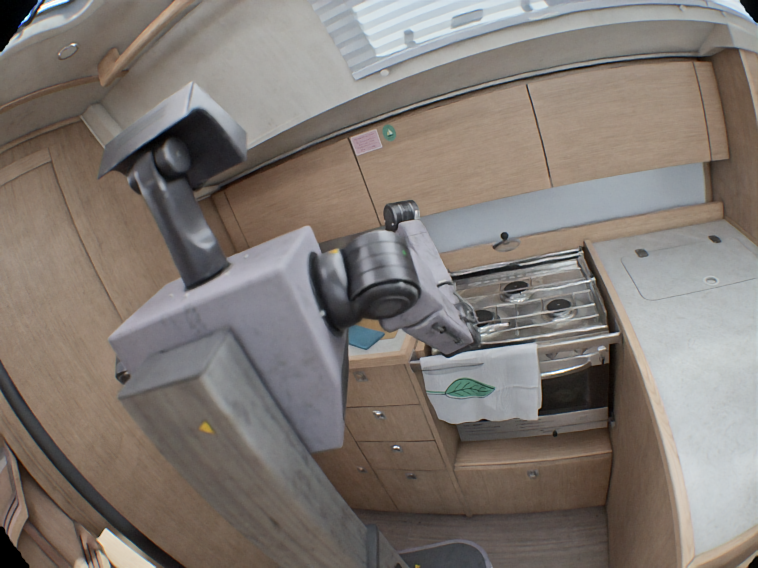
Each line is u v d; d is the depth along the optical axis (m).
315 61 0.803
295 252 0.450
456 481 1.256
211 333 0.414
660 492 0.471
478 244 1.455
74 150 0.873
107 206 1.004
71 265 0.866
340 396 0.465
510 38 0.685
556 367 0.968
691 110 0.824
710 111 0.795
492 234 1.419
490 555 1.180
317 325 0.445
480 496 1.273
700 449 0.438
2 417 0.540
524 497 1.217
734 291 0.695
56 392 0.750
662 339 0.698
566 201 1.272
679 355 0.635
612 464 1.037
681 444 0.469
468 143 1.113
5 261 0.639
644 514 0.561
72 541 0.596
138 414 0.334
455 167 1.163
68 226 0.862
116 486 0.847
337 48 0.771
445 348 0.723
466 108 1.060
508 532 1.244
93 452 0.813
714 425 0.457
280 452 0.400
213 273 0.463
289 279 0.400
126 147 0.394
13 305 0.658
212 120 0.421
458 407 1.037
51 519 0.588
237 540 1.218
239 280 0.403
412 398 1.093
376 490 1.428
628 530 0.696
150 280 1.148
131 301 1.064
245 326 0.412
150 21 0.618
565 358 0.947
